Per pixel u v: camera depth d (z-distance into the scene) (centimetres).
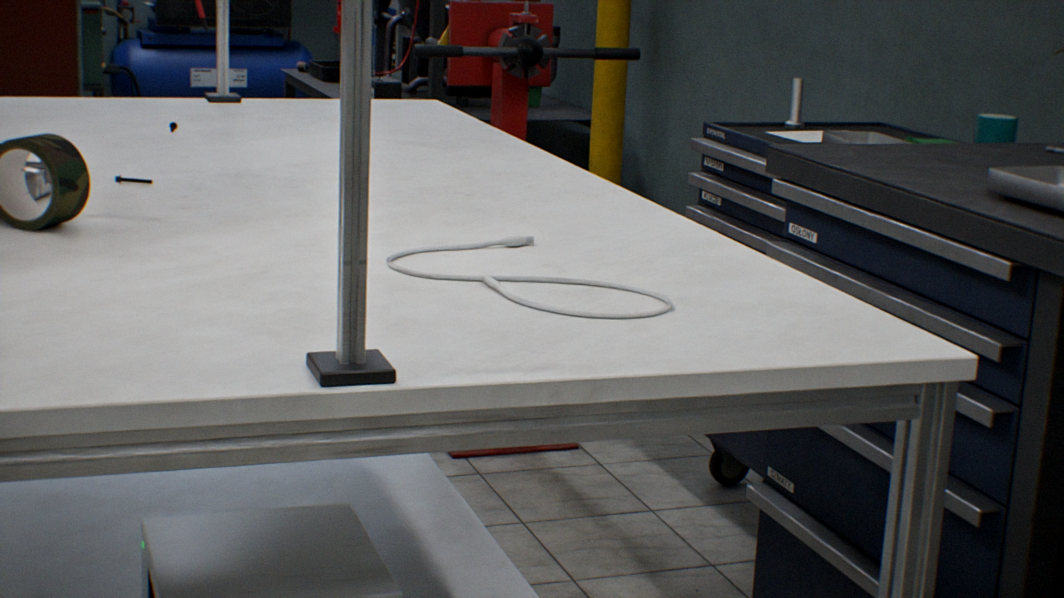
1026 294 199.3
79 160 168.8
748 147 319.0
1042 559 202.4
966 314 212.8
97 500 268.3
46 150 165.4
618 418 127.7
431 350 129.4
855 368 131.7
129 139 234.9
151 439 114.7
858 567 234.9
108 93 862.0
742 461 331.4
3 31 651.6
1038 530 201.0
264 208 186.5
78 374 118.5
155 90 822.9
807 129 340.5
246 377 119.7
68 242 163.4
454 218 185.7
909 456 138.2
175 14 816.2
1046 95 306.4
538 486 348.7
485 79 368.5
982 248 202.6
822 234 246.9
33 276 148.2
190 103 279.9
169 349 126.2
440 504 273.6
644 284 156.4
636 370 126.4
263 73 838.6
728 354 132.3
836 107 381.1
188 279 149.8
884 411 135.0
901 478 140.1
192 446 116.7
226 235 170.4
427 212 188.7
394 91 483.3
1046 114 306.6
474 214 188.8
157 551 215.3
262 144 236.0
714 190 327.1
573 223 186.0
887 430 231.4
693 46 455.0
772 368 129.2
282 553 216.5
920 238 215.4
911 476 138.0
